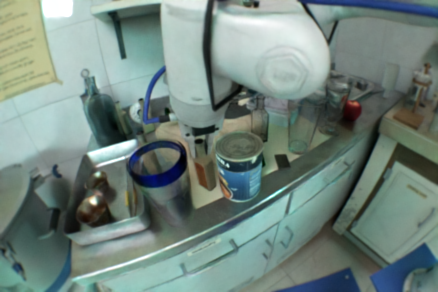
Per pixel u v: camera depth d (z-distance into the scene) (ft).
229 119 2.023
